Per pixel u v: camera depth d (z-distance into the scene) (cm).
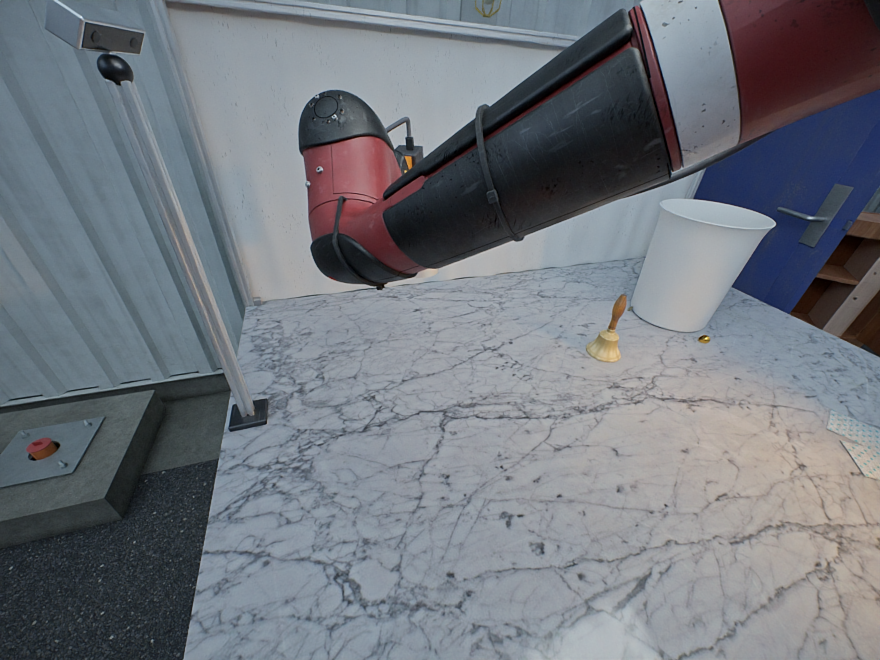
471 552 48.6
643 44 16.8
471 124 23.0
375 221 28.0
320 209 32.8
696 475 60.6
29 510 118.8
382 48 77.9
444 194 23.8
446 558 47.8
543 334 93.4
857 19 13.4
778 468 62.6
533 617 43.0
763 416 73.0
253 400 67.5
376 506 53.2
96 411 154.2
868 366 89.4
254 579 44.6
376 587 44.6
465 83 87.3
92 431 144.7
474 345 87.8
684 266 88.3
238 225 87.1
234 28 68.6
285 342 84.7
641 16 17.1
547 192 21.4
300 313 95.5
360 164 33.9
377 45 77.3
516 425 67.5
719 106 16.6
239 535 48.8
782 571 48.7
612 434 66.9
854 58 14.3
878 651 42.0
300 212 90.6
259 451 59.8
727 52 15.4
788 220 139.0
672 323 96.7
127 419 151.5
